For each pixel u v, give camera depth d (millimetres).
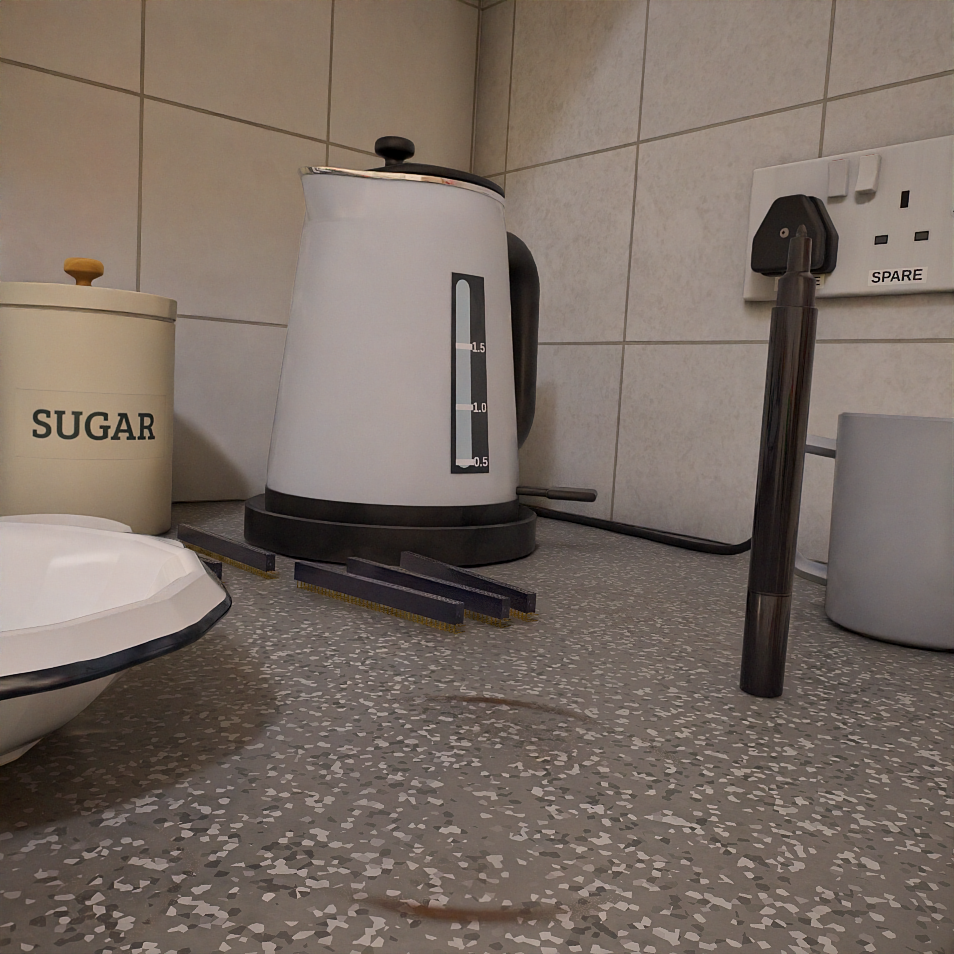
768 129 591
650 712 278
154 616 201
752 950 159
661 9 656
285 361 523
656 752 247
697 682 311
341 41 721
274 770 222
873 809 219
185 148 651
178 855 180
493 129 800
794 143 577
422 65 773
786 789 228
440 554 480
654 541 621
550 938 160
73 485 490
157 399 520
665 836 199
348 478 485
